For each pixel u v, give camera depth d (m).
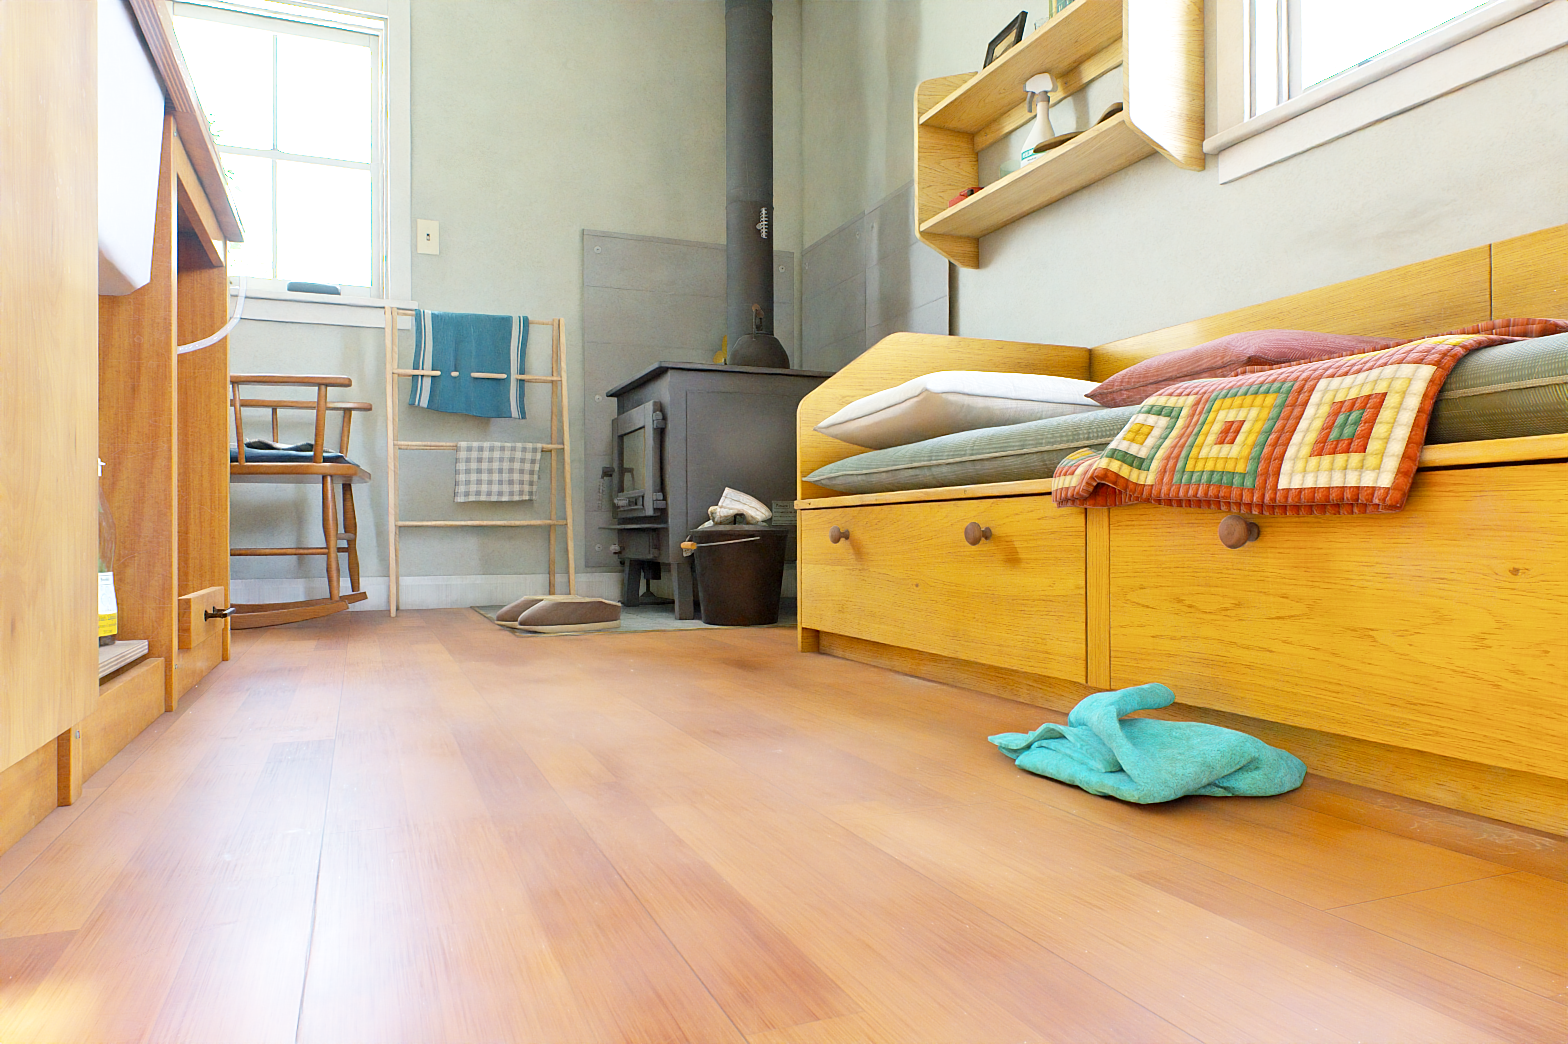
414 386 3.238
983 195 2.477
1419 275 1.618
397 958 0.573
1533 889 0.676
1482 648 0.811
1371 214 1.734
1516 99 1.516
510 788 0.961
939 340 2.196
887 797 0.921
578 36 3.632
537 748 1.142
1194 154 2.061
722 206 3.835
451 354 3.265
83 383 0.876
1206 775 0.878
